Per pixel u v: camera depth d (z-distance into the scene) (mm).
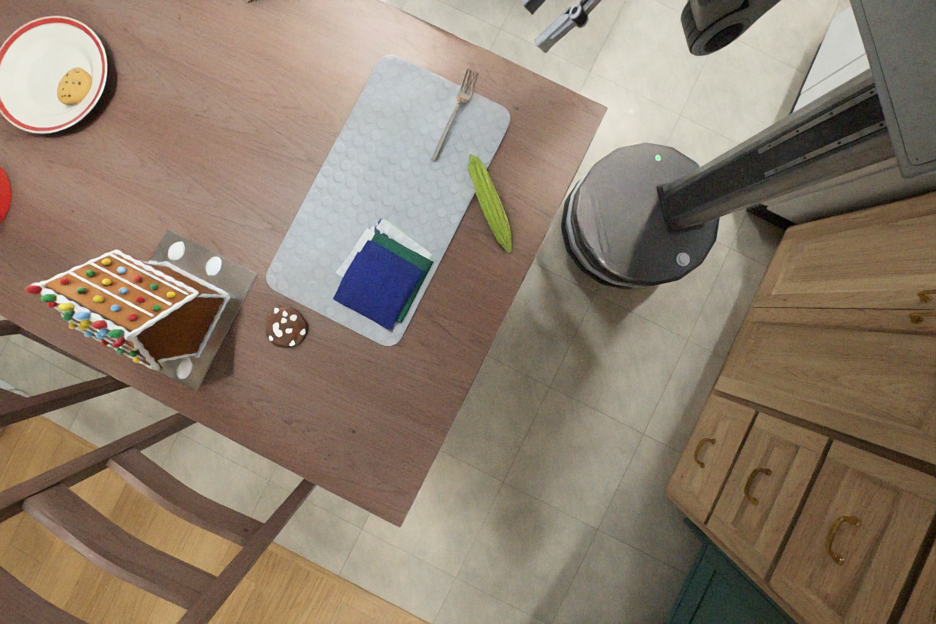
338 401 558
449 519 1281
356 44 582
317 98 579
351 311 562
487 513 1281
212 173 575
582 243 1068
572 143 573
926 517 580
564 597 1267
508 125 572
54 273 570
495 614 1266
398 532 1281
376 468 554
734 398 1097
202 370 559
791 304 1037
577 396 1296
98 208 574
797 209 1149
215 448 1298
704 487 1029
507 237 541
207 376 562
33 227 574
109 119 580
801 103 1199
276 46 583
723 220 1318
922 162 340
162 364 560
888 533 615
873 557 620
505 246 549
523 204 569
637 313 1306
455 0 1362
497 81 578
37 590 1281
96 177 576
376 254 550
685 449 1273
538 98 576
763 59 1343
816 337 918
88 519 530
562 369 1300
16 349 1319
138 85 582
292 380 560
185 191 574
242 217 572
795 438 849
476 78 559
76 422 1306
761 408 993
